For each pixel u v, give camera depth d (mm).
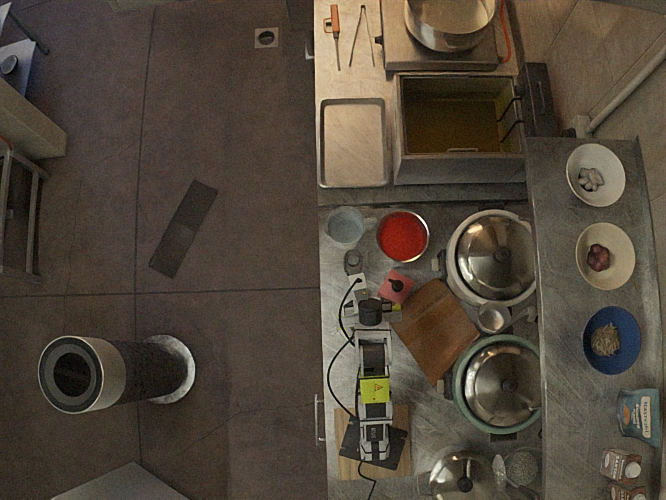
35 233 2670
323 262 1815
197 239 2661
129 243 2660
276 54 2790
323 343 1780
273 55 2790
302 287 2631
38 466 2507
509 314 1484
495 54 1827
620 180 1098
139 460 2519
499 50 1917
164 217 2677
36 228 2674
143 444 2530
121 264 2647
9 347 2591
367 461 1707
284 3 2834
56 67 2801
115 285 2633
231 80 2772
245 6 2834
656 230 1091
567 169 1092
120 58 2799
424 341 1776
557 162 1154
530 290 1625
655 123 1050
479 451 1732
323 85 1897
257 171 2705
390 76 1901
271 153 2717
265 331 2603
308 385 2569
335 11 1915
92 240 2663
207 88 2767
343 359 1773
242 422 2546
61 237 2667
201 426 2543
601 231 1095
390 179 1851
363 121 1877
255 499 2496
